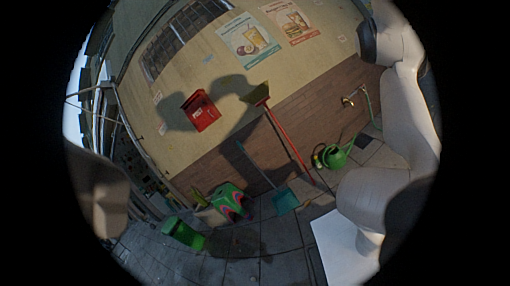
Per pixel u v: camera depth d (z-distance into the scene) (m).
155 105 1.067
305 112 1.009
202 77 0.965
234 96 1.006
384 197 0.060
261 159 1.178
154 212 2.035
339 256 0.146
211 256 0.696
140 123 1.153
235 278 0.396
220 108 1.044
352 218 0.093
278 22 0.767
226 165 1.223
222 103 1.030
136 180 5.017
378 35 0.076
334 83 0.902
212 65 0.929
